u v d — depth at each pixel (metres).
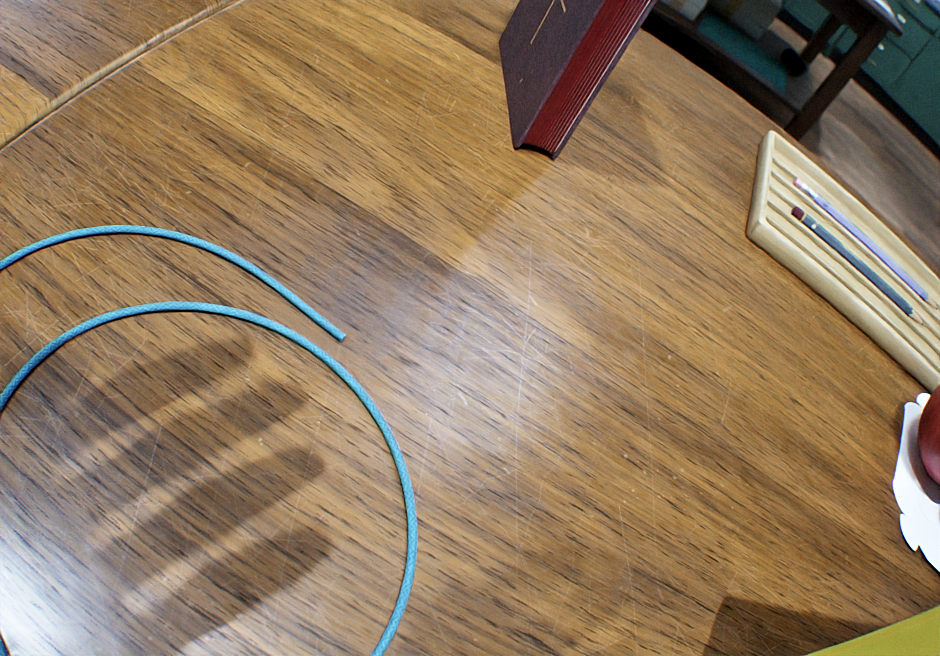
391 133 0.310
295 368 0.226
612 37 0.282
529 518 0.227
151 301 0.218
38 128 0.237
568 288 0.295
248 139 0.276
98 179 0.235
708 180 0.394
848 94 3.576
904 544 0.289
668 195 0.366
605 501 0.241
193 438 0.198
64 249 0.214
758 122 0.480
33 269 0.204
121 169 0.242
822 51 3.843
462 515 0.218
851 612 0.252
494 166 0.323
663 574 0.232
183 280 0.227
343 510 0.205
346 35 0.343
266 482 0.200
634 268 0.319
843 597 0.255
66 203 0.224
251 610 0.176
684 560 0.238
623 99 0.410
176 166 0.253
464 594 0.203
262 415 0.212
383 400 0.232
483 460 0.233
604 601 0.218
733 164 0.421
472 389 0.248
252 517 0.192
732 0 2.569
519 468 0.236
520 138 0.328
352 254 0.262
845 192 0.445
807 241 0.396
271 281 0.237
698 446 0.272
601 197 0.341
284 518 0.196
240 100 0.287
